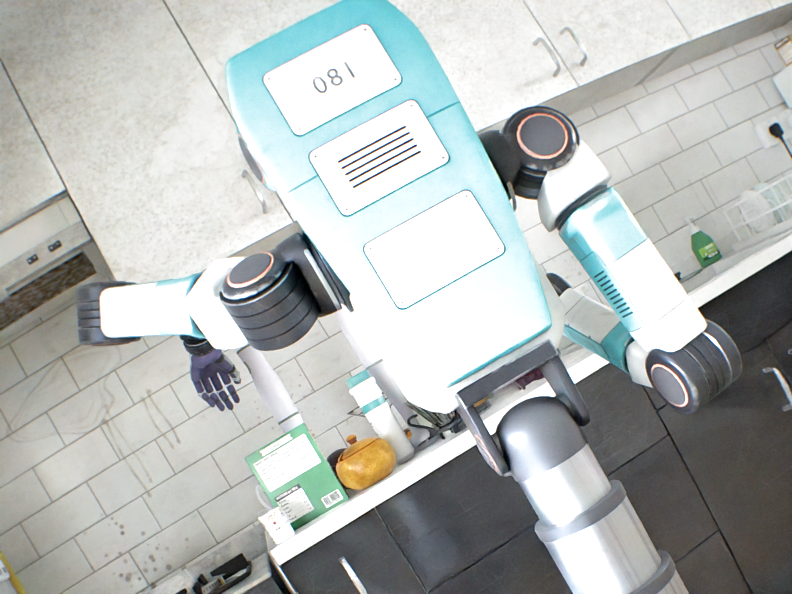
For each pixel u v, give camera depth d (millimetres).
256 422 1974
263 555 1776
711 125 2302
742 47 2343
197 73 1639
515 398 1568
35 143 1553
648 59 1980
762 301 1672
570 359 1727
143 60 1610
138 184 1608
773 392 1672
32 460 1840
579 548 956
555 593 1545
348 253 914
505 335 931
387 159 908
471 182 924
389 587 1470
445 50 1774
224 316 981
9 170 1540
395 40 894
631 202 2227
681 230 2264
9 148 1539
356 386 1554
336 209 908
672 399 1031
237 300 938
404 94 903
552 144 957
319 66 885
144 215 1611
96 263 1750
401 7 1751
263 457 1490
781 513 1672
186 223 1632
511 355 968
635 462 1590
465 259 925
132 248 1605
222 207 1651
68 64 1569
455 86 1778
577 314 1186
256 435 1973
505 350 932
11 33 1554
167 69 1623
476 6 1795
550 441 943
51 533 1847
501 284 930
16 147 1543
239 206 1659
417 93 905
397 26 893
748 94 2340
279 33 873
